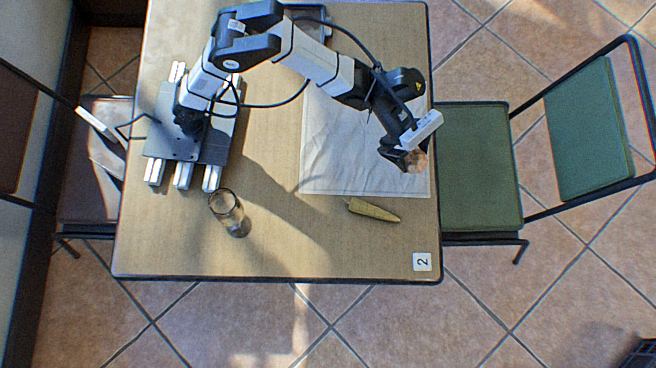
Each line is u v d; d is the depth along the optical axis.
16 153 1.277
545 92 1.356
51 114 1.833
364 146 1.180
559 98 1.296
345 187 1.149
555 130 1.304
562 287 1.795
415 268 1.094
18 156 1.284
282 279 1.087
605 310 1.772
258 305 1.769
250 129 1.192
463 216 1.389
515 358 1.721
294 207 1.135
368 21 1.285
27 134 1.317
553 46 2.095
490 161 1.440
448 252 1.830
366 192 1.146
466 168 1.433
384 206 1.137
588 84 1.200
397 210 1.134
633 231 1.859
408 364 1.713
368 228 1.121
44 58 1.784
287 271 1.091
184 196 1.141
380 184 1.152
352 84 0.902
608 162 1.128
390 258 1.101
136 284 1.788
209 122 1.157
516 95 2.025
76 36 1.974
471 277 1.803
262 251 1.104
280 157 1.171
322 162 1.167
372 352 1.724
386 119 0.991
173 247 1.105
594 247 1.839
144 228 1.118
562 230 1.858
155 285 1.788
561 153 1.276
